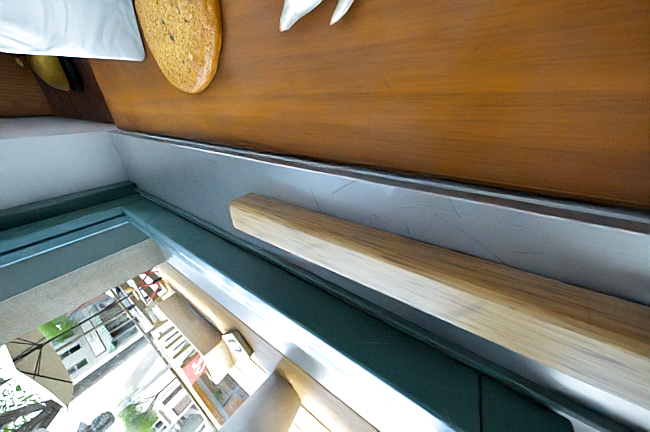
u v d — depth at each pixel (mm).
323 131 124
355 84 104
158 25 145
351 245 102
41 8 143
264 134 151
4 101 625
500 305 73
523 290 74
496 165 86
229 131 172
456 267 85
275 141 148
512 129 79
